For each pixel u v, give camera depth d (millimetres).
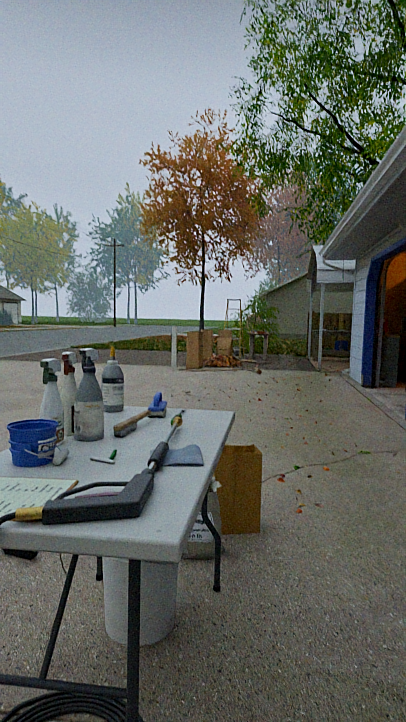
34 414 5456
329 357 14878
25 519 898
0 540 885
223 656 1633
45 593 1976
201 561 2249
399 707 1449
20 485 1090
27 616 1828
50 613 1847
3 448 4063
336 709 1432
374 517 2804
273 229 49092
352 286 13573
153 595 1661
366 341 8153
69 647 1664
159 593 1672
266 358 14046
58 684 1001
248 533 2551
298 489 3179
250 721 1381
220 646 1681
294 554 2338
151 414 1864
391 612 1904
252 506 2539
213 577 2115
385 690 1511
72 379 1577
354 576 2156
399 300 9274
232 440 4476
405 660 1643
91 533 868
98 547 860
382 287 8105
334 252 8665
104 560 1701
